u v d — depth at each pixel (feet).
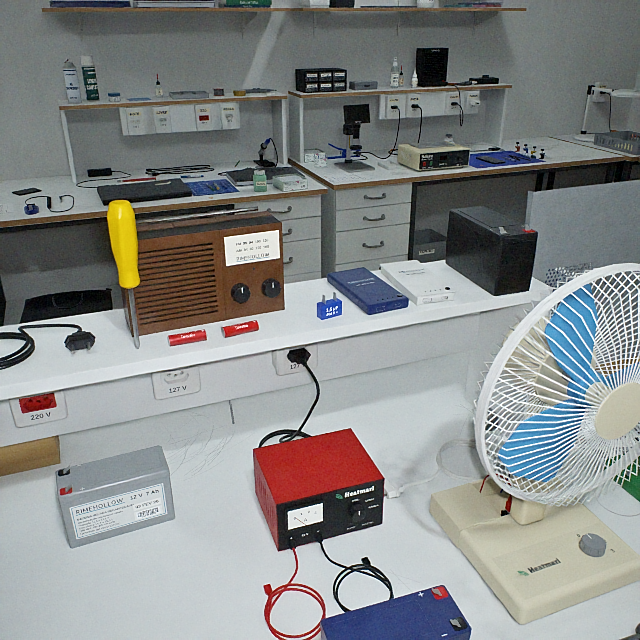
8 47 9.077
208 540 3.020
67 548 2.976
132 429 3.823
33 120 9.566
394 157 11.234
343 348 3.530
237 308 2.907
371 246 10.092
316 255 9.763
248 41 10.228
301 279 9.838
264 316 2.945
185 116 9.753
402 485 3.304
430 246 11.752
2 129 9.465
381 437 3.747
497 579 2.669
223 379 3.327
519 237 3.045
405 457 3.579
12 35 9.036
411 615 2.278
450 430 3.809
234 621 2.619
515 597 2.574
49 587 2.775
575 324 2.290
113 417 3.182
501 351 2.184
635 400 2.297
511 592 2.596
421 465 3.516
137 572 2.848
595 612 2.655
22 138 9.610
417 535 3.047
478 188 13.009
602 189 3.708
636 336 4.262
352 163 10.643
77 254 10.606
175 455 3.598
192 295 2.797
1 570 2.860
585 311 2.308
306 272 9.820
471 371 3.988
